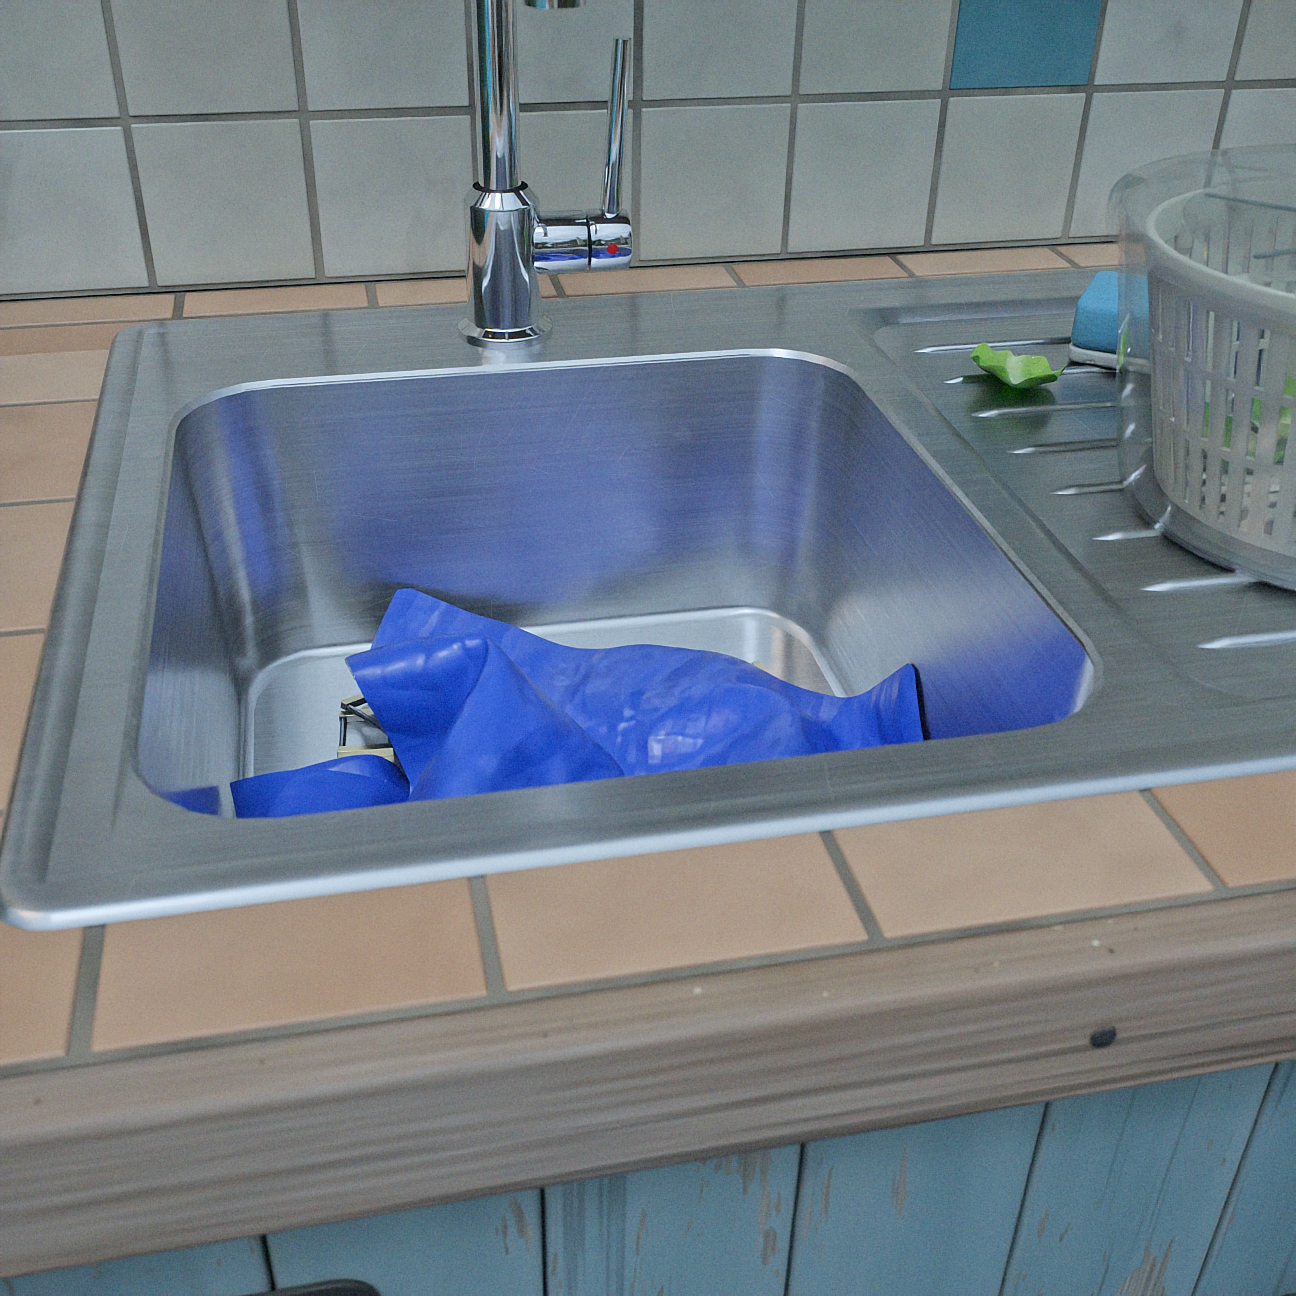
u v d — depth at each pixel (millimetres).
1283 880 464
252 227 880
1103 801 494
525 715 669
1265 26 947
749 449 849
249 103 843
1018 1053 442
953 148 946
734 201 934
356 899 448
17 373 782
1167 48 941
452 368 793
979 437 745
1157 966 434
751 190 933
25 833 464
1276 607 610
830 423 822
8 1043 398
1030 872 464
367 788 695
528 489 832
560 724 684
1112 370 821
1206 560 642
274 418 782
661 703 772
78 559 610
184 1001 412
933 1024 426
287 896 447
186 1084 387
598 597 874
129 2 803
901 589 746
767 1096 428
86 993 416
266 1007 411
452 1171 416
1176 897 457
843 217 956
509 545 846
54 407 747
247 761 764
